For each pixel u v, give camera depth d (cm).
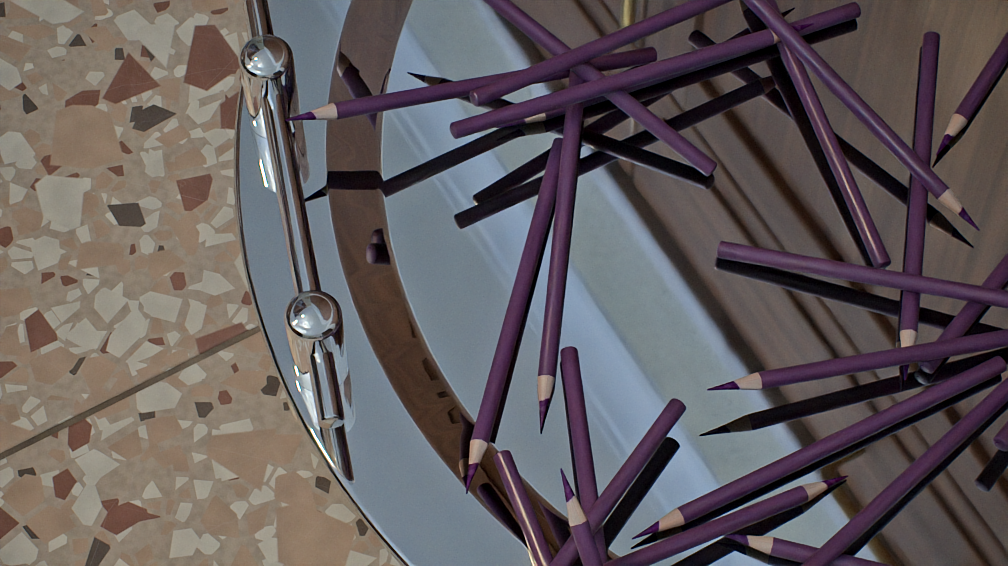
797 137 76.6
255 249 73.7
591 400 72.2
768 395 72.2
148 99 79.1
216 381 74.2
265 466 72.8
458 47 78.2
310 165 75.2
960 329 72.6
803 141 76.5
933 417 71.9
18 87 79.3
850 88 75.4
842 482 70.9
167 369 74.4
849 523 69.1
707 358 72.8
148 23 80.5
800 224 75.1
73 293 75.6
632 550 69.9
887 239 74.8
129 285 75.7
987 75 76.9
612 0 79.1
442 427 71.2
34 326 75.1
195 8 80.8
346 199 74.9
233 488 72.5
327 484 72.5
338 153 75.6
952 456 71.3
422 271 74.3
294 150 72.6
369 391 71.4
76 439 73.2
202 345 74.7
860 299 73.8
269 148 72.6
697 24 78.6
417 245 74.7
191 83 79.4
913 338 72.5
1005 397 71.4
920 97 76.6
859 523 69.0
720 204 75.4
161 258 76.2
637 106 75.2
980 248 74.6
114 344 74.8
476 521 69.5
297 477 72.6
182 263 76.1
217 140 78.3
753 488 70.2
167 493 72.4
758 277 74.2
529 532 68.7
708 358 72.8
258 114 74.4
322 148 75.5
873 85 77.5
